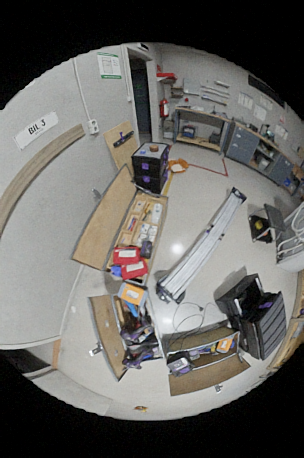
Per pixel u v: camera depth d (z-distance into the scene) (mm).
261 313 418
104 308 605
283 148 893
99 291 986
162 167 1070
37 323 451
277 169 1215
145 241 809
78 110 394
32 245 489
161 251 1126
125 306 828
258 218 1118
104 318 555
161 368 583
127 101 722
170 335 768
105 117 645
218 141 1792
